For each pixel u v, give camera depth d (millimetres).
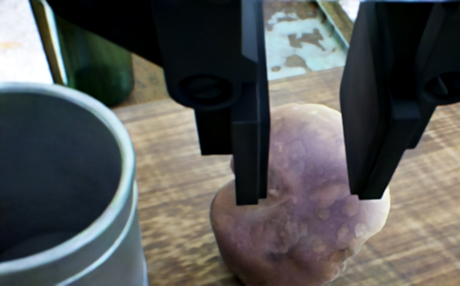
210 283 193
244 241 181
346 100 146
